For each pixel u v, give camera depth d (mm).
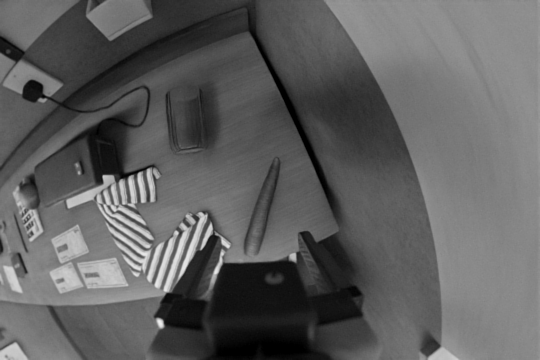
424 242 147
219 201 342
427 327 147
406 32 97
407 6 85
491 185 70
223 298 51
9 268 244
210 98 365
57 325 815
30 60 158
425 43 87
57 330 768
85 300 283
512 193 55
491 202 71
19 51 125
